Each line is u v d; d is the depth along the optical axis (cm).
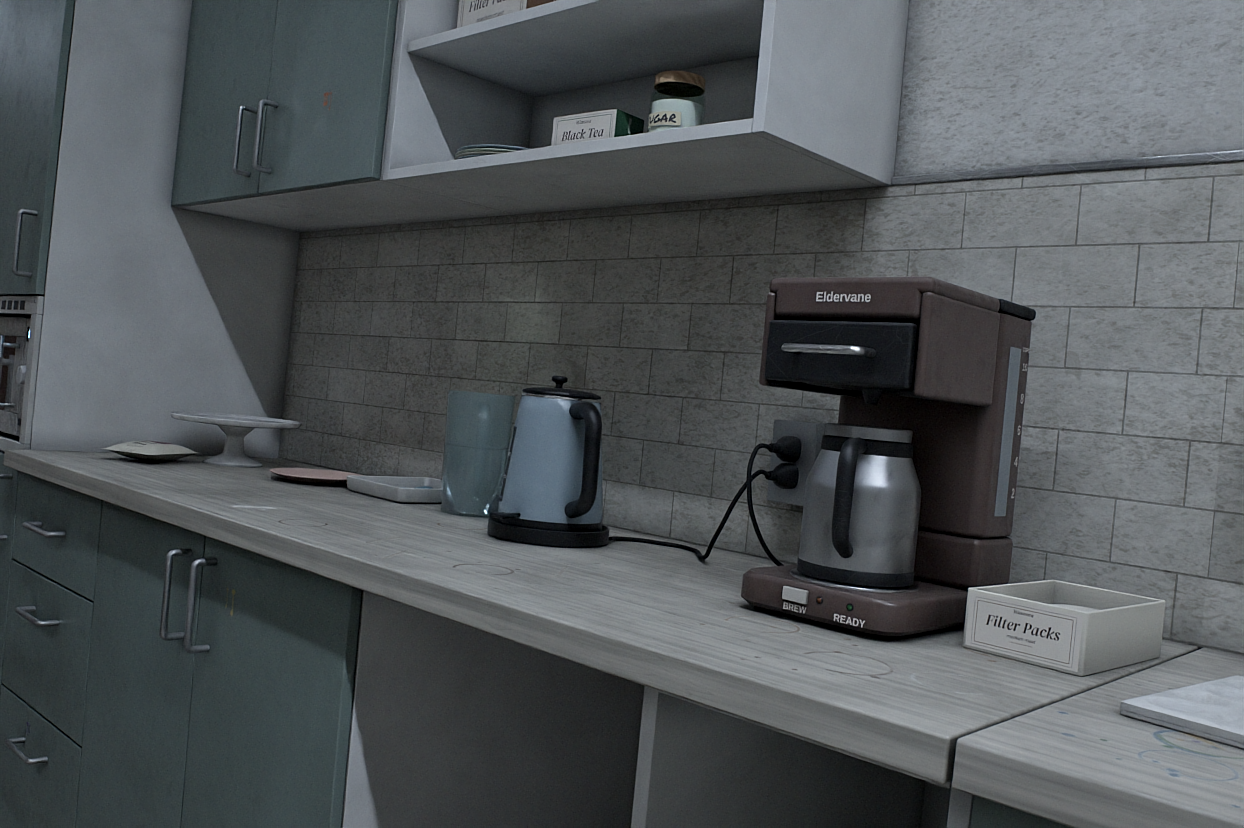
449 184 181.0
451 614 113.4
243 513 155.0
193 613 154.1
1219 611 118.2
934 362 106.5
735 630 105.3
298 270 259.3
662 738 100.7
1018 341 120.6
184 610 162.5
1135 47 129.1
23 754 197.8
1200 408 121.0
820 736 81.9
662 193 171.5
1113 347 128.0
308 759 136.3
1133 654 105.9
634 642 95.8
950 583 118.9
